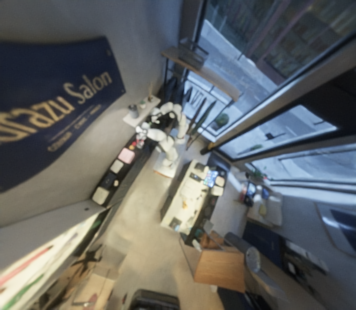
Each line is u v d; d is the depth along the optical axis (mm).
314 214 1688
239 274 1156
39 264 603
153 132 810
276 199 2196
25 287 705
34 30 301
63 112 393
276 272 1726
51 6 310
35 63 300
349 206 1550
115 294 1391
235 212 2484
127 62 567
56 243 633
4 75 282
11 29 284
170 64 1067
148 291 1494
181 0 710
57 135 416
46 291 1234
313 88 788
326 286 1445
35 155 389
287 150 1388
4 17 277
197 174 1633
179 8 721
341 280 1407
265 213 2145
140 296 1398
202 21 784
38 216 557
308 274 1395
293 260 1487
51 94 341
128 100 849
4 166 355
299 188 1990
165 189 2150
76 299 975
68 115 416
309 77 752
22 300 727
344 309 1368
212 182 1135
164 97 1219
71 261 944
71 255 929
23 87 302
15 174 382
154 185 2108
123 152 1178
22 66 290
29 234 480
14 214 486
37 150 386
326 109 872
